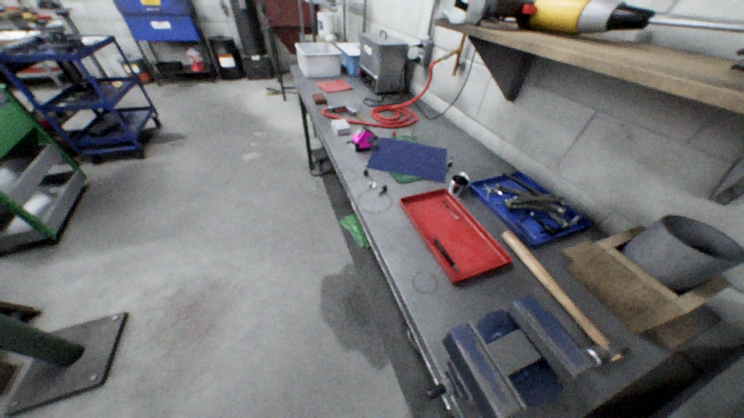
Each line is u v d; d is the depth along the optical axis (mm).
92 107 1960
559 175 775
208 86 3863
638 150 589
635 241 489
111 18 3459
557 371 338
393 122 1121
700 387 427
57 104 1953
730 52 445
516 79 827
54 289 1377
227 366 1154
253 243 1683
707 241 452
